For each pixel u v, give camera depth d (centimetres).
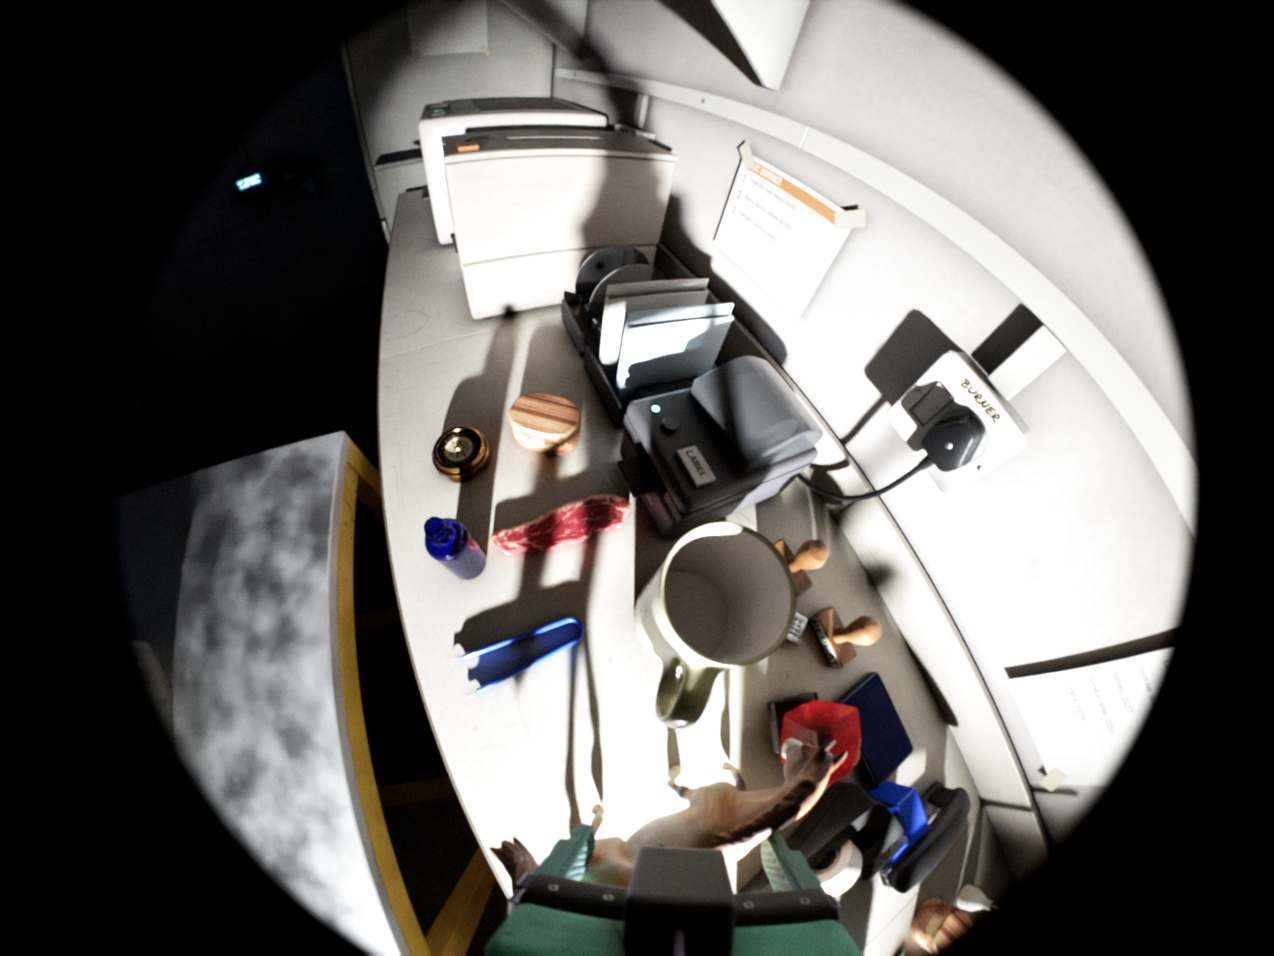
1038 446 19.2
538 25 41.0
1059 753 17.7
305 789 15.7
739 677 30.1
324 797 15.9
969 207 17.3
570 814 21.9
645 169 36.6
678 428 30.7
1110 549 14.9
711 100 31.0
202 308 89.8
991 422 19.8
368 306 148.4
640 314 31.7
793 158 28.5
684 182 44.7
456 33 45.8
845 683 31.1
